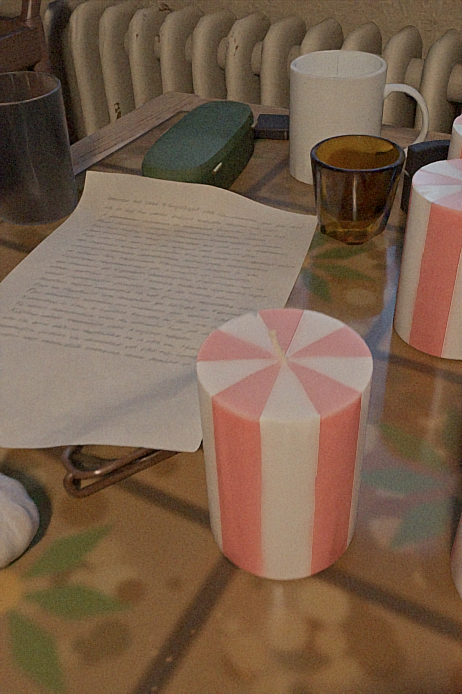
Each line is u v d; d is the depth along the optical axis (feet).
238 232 1.811
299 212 1.896
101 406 1.301
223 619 0.966
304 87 1.863
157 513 1.114
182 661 0.921
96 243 1.798
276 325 0.948
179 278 1.651
